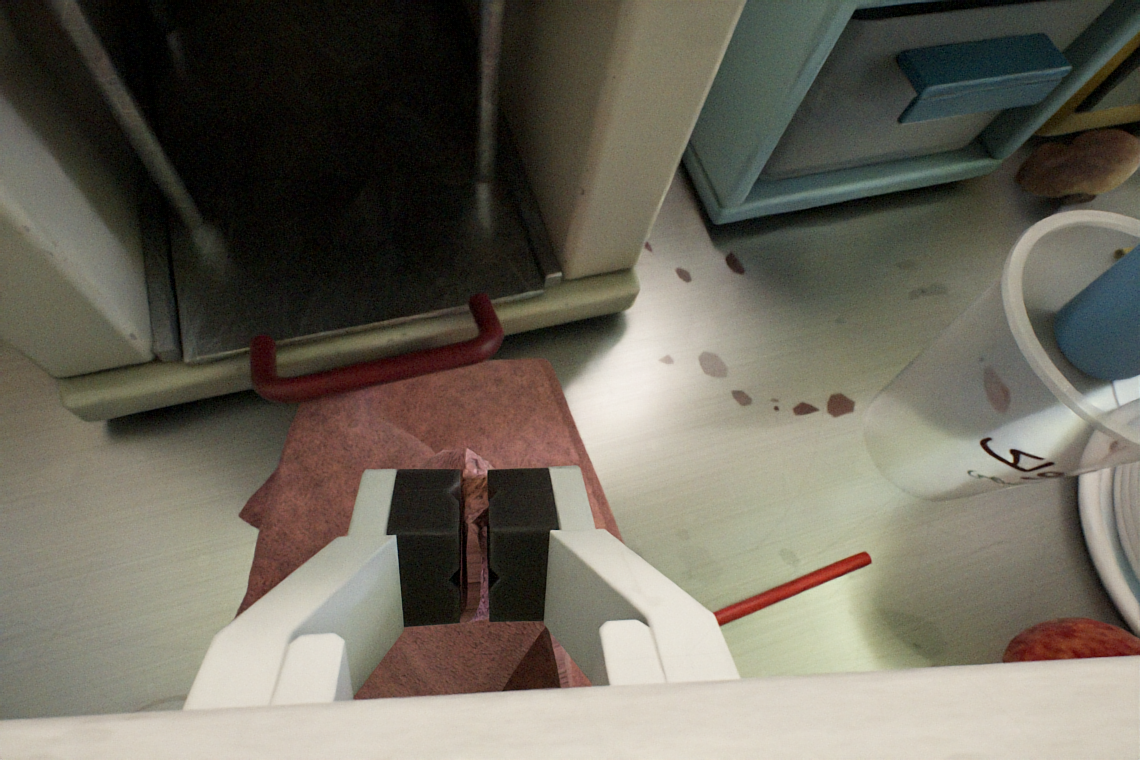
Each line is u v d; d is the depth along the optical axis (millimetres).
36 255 194
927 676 61
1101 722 56
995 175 408
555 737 53
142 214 278
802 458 315
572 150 244
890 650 283
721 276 351
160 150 245
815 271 361
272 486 271
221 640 68
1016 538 311
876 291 360
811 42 253
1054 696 59
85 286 213
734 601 283
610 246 283
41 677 242
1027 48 289
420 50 341
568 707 56
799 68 263
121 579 258
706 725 54
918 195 393
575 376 317
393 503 91
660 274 347
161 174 252
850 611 288
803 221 374
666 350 329
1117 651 265
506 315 293
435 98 329
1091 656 265
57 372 248
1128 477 310
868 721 55
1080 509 315
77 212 216
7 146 180
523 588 93
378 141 314
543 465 294
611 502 294
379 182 304
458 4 352
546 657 243
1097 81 376
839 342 344
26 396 282
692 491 301
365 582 81
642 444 307
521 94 290
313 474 259
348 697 71
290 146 307
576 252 280
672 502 298
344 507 263
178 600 257
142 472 275
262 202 292
